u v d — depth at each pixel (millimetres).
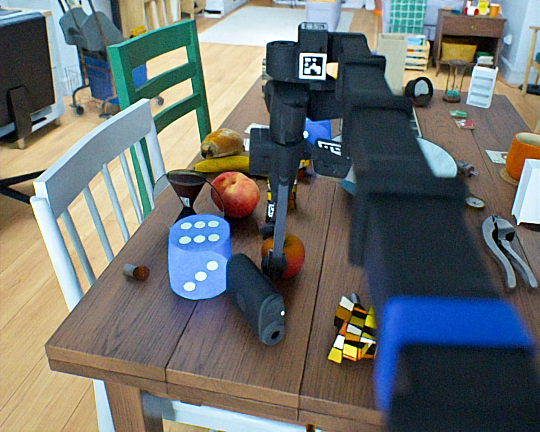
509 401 119
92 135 857
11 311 1580
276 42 555
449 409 116
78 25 2800
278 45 543
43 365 1394
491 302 160
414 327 149
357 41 538
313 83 547
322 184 981
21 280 1715
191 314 651
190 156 2641
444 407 116
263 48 4923
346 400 539
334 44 563
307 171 1030
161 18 4967
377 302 189
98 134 869
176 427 1234
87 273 832
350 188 841
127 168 973
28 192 2258
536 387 132
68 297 773
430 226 201
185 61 4400
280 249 634
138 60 1277
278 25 5981
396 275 172
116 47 1171
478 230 846
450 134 1233
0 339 1475
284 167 576
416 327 149
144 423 705
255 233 821
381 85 387
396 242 190
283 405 558
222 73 4084
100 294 680
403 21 4335
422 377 134
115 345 600
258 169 589
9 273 1747
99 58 2889
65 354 596
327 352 598
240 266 625
